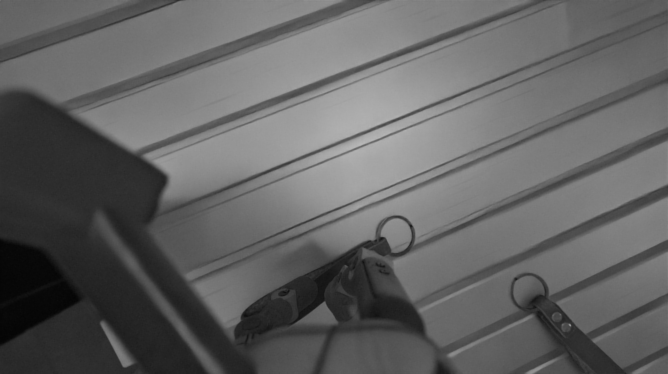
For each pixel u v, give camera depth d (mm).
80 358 934
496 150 215
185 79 177
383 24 188
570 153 209
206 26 177
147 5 178
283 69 183
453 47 195
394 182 195
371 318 63
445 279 203
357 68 190
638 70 211
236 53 191
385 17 188
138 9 178
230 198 196
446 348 215
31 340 915
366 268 91
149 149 182
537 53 201
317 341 52
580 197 212
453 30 195
